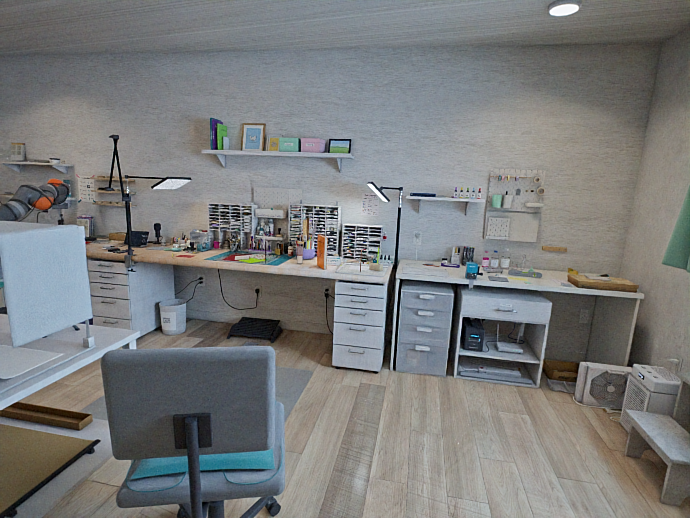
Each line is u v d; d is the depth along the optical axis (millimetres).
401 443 2136
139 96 3568
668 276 2480
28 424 1662
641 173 2880
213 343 3327
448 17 2494
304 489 1788
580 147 2966
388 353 3276
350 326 2842
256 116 3396
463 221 3229
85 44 3317
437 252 3316
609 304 2910
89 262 3171
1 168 3998
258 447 1020
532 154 3038
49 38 3205
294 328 3694
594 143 2944
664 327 2479
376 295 2761
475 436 2224
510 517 1683
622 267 3041
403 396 2615
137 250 3311
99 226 3904
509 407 2537
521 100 2984
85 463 1453
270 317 3730
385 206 3328
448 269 3024
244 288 3725
